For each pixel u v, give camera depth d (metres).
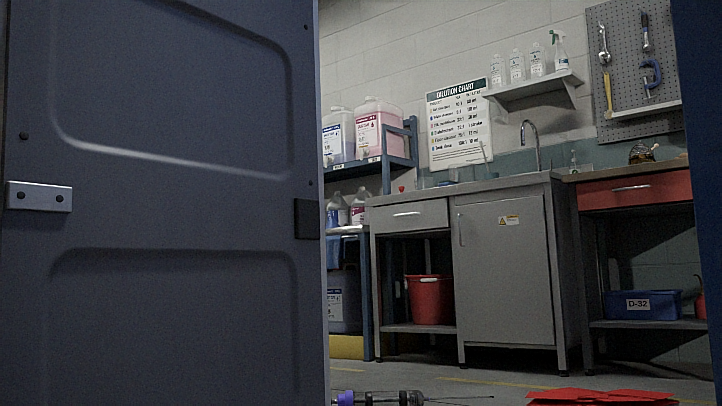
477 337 2.661
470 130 3.451
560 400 1.874
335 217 3.748
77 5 0.942
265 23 1.294
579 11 3.090
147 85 1.035
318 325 1.331
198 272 1.082
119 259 0.954
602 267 2.920
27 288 0.822
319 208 1.362
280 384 1.225
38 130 0.859
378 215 3.082
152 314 0.993
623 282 2.849
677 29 0.393
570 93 3.010
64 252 0.871
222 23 1.194
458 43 3.560
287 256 1.274
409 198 2.951
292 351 1.264
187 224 1.061
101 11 0.976
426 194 2.888
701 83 0.379
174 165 1.052
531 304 2.509
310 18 1.432
